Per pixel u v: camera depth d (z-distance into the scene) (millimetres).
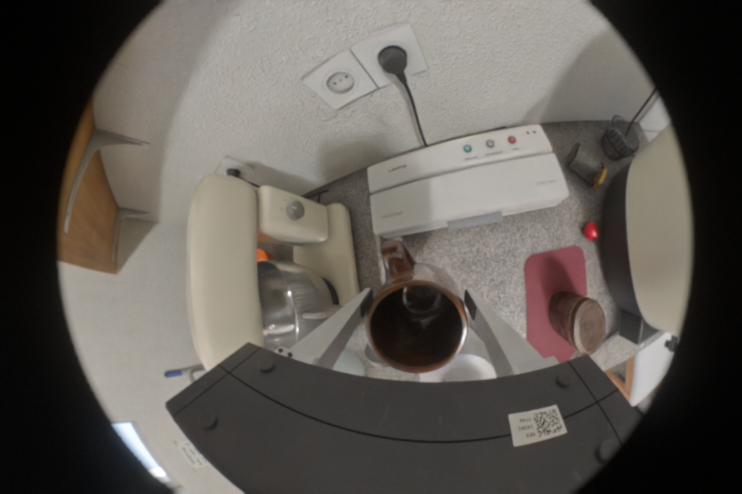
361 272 447
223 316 189
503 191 254
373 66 183
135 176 196
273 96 209
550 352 226
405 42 146
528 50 117
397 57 154
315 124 295
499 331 81
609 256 161
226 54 108
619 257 132
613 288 152
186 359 459
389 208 347
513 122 289
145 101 81
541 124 267
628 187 101
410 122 318
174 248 540
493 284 310
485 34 119
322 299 334
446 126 328
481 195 272
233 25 75
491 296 309
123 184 182
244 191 256
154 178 248
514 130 244
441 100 258
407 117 304
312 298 309
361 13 109
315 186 540
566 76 126
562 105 194
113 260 211
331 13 104
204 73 116
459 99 252
